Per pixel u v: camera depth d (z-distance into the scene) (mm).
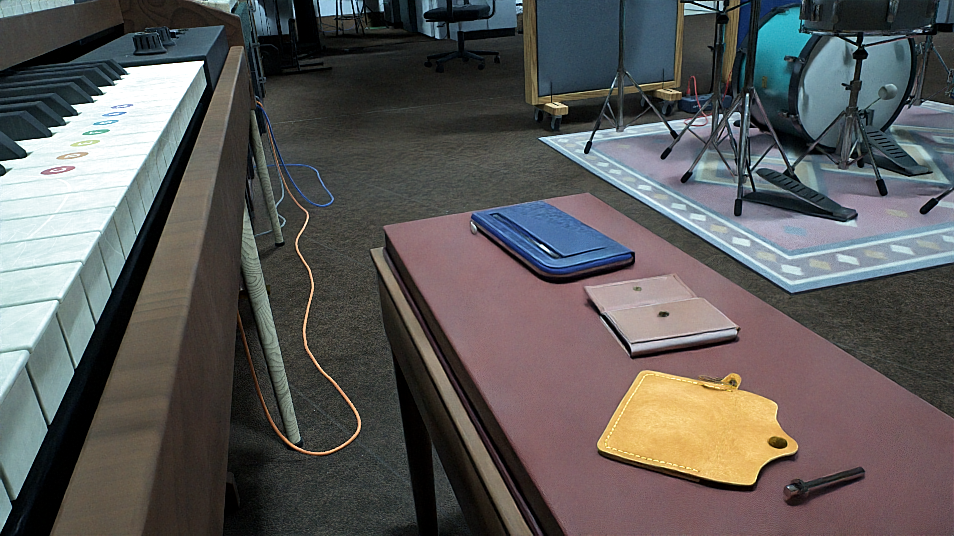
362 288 1921
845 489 411
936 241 1952
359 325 1726
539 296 664
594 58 3428
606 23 3381
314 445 1305
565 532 395
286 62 6603
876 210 2193
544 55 3354
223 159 385
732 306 622
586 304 643
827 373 519
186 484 164
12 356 137
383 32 8760
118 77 502
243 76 770
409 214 2454
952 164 2562
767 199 2323
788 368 528
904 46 2691
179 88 445
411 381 775
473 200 2549
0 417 126
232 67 704
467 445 525
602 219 841
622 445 452
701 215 2250
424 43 7342
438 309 653
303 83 5354
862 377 512
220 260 298
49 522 155
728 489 417
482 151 3175
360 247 2198
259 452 1297
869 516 391
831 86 2671
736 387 502
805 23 2303
